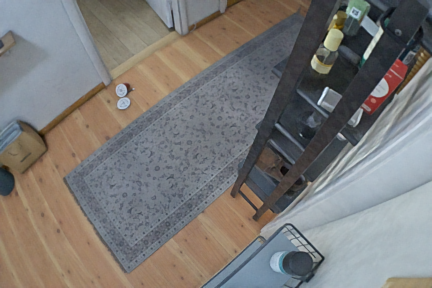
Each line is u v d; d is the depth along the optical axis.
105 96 1.928
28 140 1.527
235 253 1.507
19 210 1.559
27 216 1.546
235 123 1.838
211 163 1.722
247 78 1.991
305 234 0.801
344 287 0.292
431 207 0.248
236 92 1.939
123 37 2.180
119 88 1.899
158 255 1.494
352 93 0.394
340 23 0.553
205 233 1.553
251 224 1.576
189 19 2.085
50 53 1.383
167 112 1.867
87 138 1.788
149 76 1.999
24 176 1.661
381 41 0.289
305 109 0.845
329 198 0.594
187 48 2.116
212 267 1.473
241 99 1.915
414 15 0.225
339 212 0.594
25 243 1.469
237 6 2.351
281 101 0.579
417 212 0.275
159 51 2.104
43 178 1.661
